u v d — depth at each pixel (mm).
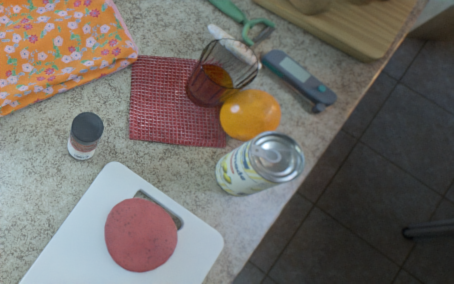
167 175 603
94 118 527
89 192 589
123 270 552
